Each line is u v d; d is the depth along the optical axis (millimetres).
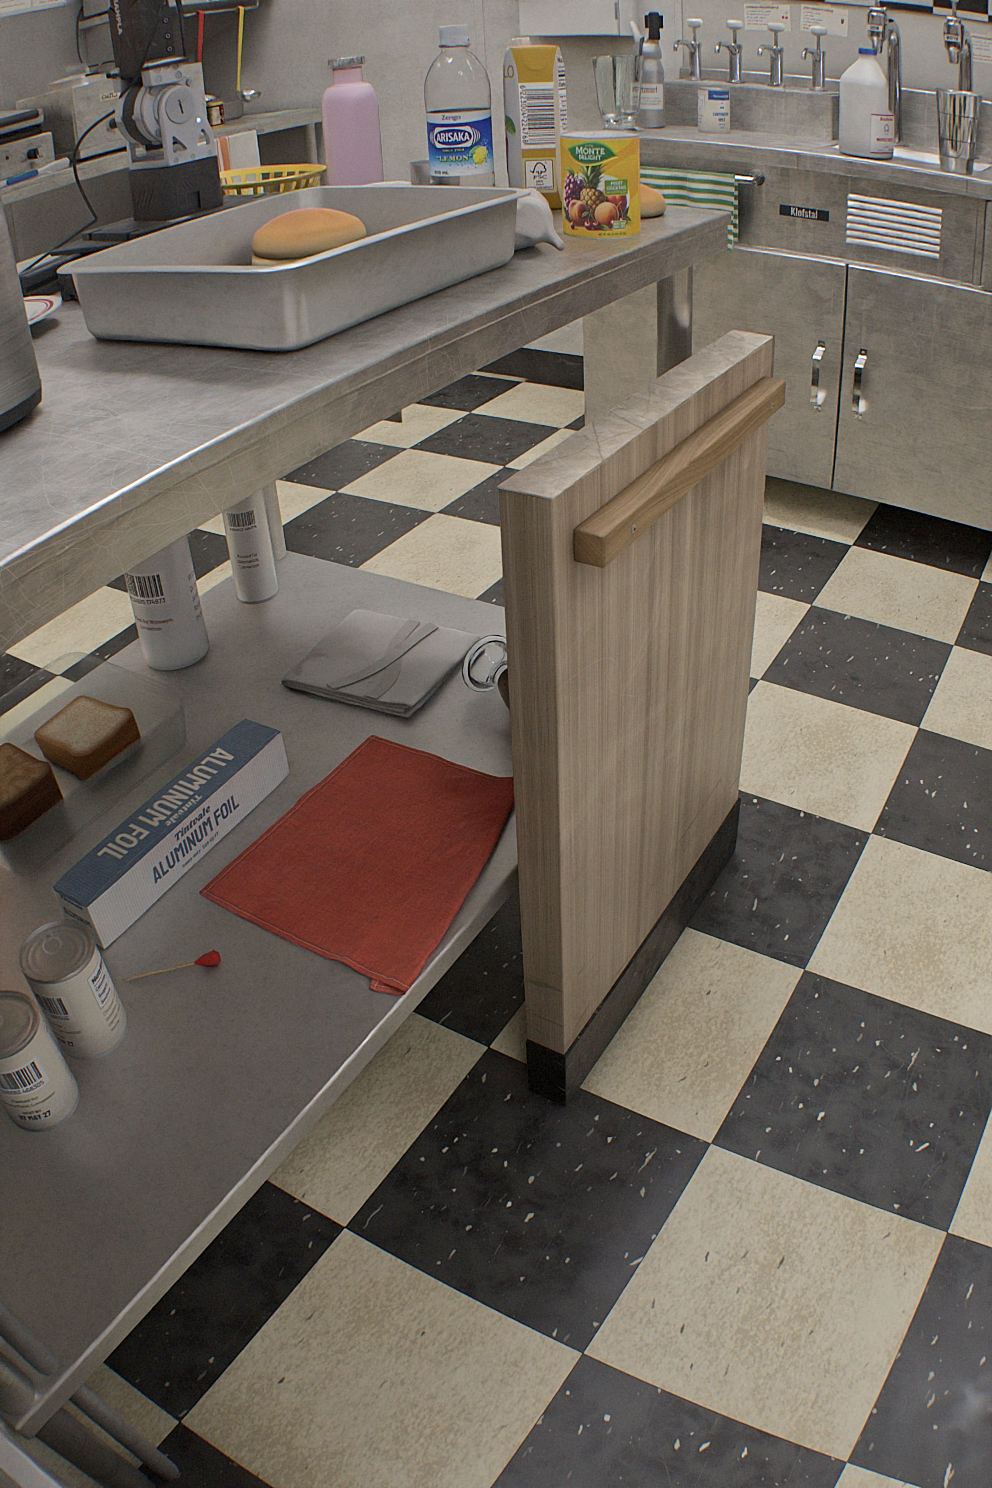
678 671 1166
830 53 2280
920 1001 1349
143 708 1355
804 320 2156
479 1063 1319
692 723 1259
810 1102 1240
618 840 1151
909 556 2320
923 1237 1072
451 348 739
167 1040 962
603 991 1260
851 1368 954
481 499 2609
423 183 1159
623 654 1018
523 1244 1112
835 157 1905
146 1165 850
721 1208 1133
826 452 2300
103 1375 966
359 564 2370
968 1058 1266
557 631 883
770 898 1521
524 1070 1308
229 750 1214
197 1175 844
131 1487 800
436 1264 1095
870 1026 1324
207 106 2789
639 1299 1049
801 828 1634
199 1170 848
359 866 1144
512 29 2665
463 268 809
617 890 1195
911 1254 1056
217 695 1414
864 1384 937
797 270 2100
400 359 687
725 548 1193
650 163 2150
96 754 1266
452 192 876
